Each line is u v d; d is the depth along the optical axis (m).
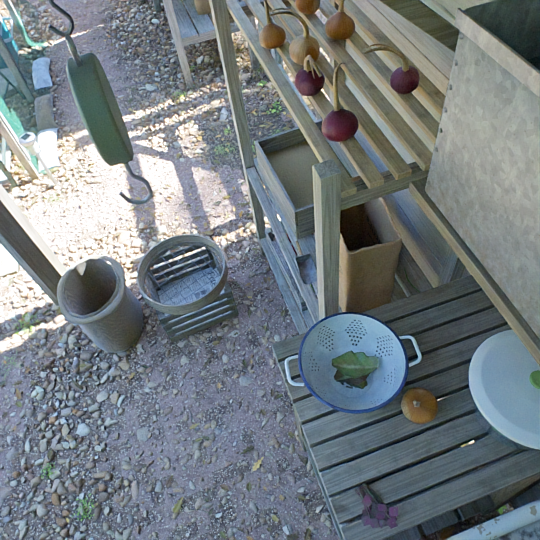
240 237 2.623
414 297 1.305
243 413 2.045
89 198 2.922
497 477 1.028
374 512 0.997
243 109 1.808
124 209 2.835
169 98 3.463
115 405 2.133
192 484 1.894
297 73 1.171
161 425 2.052
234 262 2.533
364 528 0.997
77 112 3.454
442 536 1.702
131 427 2.063
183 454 1.973
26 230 1.987
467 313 1.264
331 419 1.134
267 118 3.209
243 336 2.262
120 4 4.379
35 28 4.310
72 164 3.134
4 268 2.642
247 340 2.248
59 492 1.931
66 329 2.379
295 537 1.751
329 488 1.048
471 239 0.805
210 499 1.862
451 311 1.270
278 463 1.913
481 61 0.636
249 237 2.637
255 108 3.294
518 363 0.999
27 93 3.520
